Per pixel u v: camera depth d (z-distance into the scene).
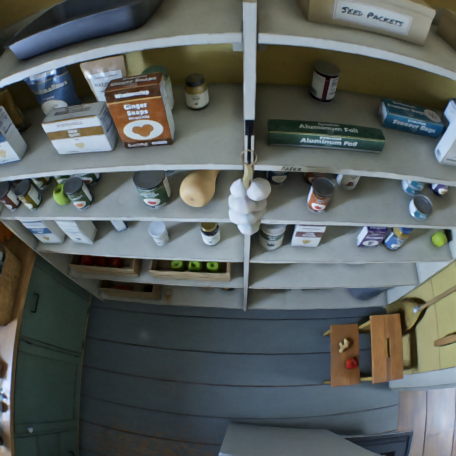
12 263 1.141
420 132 0.751
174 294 1.987
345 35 0.410
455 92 0.754
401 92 0.822
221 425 1.644
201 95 0.759
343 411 1.648
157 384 1.781
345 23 0.424
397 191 0.975
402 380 1.529
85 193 0.919
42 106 0.730
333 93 0.787
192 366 1.845
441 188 0.922
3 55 0.515
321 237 1.251
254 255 1.221
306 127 0.692
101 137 0.690
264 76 0.846
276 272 1.563
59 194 0.923
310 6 0.404
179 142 0.743
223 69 0.828
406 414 1.573
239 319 1.998
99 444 1.530
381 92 0.841
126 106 0.614
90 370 1.807
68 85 0.701
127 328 1.968
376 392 1.689
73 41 0.430
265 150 0.721
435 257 1.184
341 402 1.681
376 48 0.394
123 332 1.954
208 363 1.854
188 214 0.944
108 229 1.295
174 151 0.728
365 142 0.687
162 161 0.713
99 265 1.531
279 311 2.016
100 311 2.025
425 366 1.327
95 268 1.485
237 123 0.771
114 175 1.034
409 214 0.928
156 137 0.712
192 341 1.928
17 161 0.757
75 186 0.882
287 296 1.964
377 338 1.457
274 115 0.786
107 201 0.979
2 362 0.986
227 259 1.215
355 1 0.376
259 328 1.964
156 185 0.862
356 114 0.795
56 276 1.541
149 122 0.665
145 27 0.439
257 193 0.633
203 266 1.579
